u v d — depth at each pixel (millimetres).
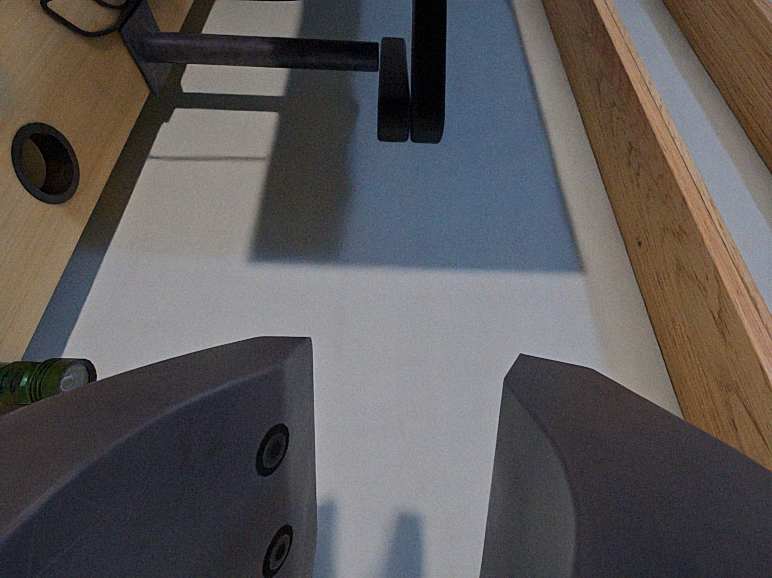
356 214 504
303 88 621
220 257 464
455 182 538
